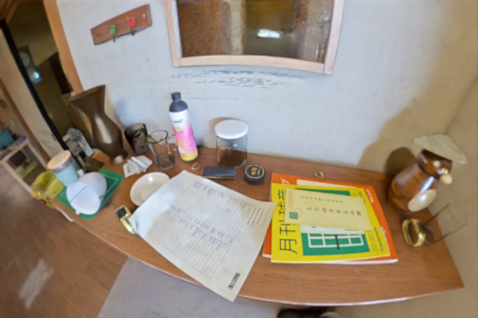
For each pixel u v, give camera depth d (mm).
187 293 863
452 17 111
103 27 310
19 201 1255
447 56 163
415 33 174
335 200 330
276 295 214
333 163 470
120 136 455
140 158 476
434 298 177
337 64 290
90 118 368
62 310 573
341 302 187
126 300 766
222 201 371
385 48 226
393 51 222
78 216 316
